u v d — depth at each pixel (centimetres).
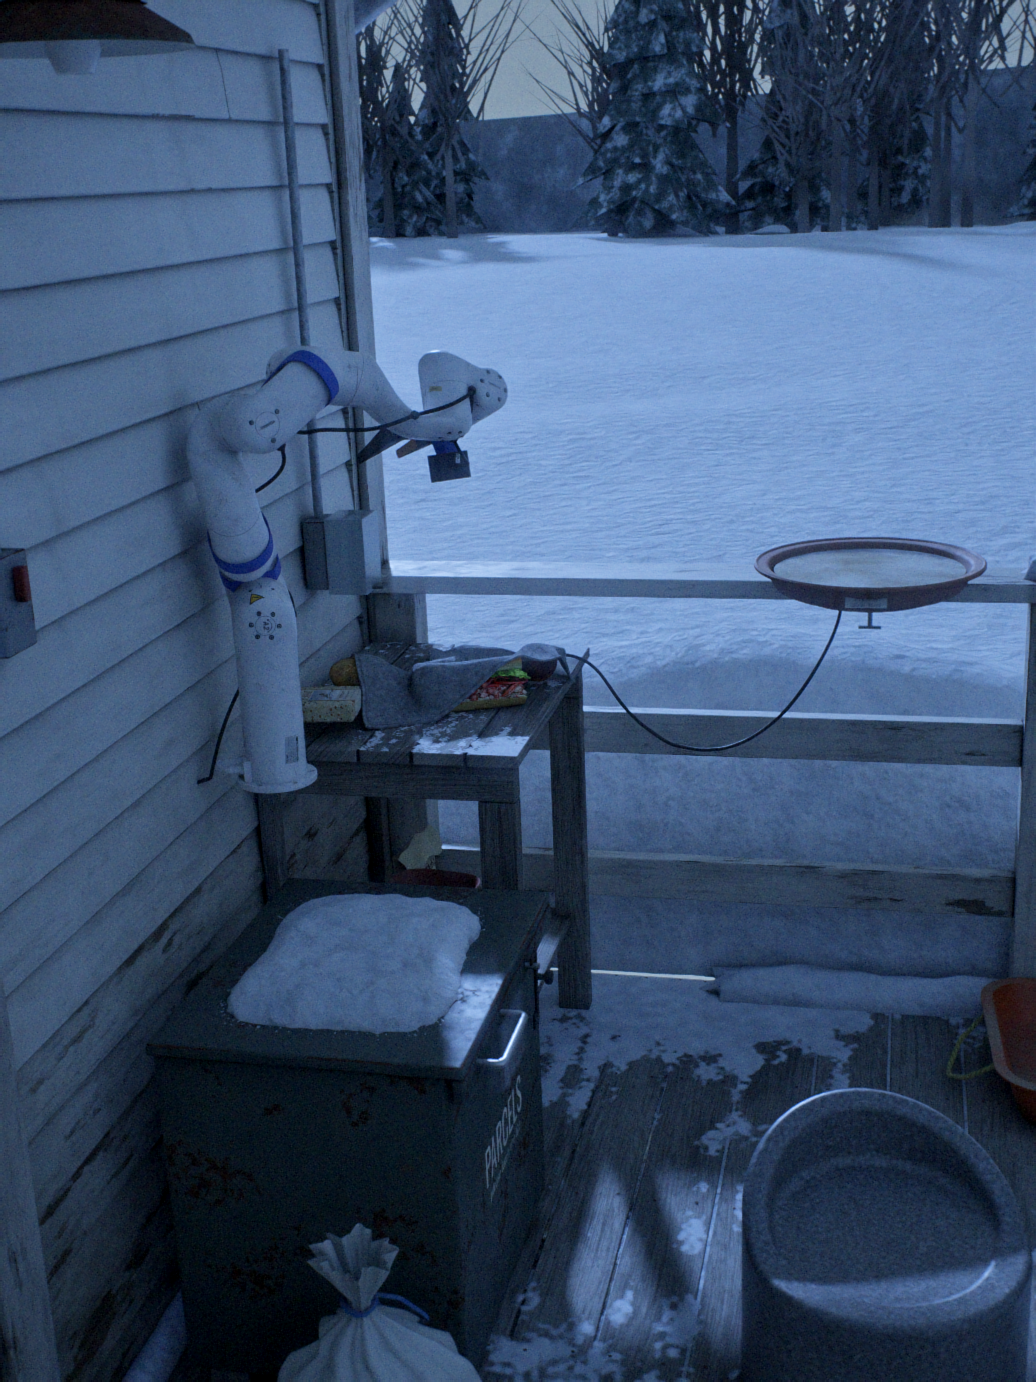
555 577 331.2
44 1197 219.2
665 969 364.7
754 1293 231.8
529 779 377.8
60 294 218.7
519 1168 262.8
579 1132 308.4
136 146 237.9
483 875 283.0
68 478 221.2
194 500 260.7
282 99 286.7
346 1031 227.4
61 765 220.6
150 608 246.3
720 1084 321.9
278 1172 229.3
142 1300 249.2
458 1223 226.4
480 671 295.8
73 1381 229.0
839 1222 238.8
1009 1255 230.8
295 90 298.0
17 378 209.0
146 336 241.7
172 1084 228.7
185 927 261.8
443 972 239.7
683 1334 253.4
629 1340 252.8
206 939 268.8
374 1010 228.9
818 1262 231.1
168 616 251.9
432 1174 224.0
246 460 282.0
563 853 342.3
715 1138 303.9
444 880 313.9
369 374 256.7
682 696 377.0
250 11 277.3
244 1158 229.9
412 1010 228.9
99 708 231.5
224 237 268.4
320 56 308.9
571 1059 333.0
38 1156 218.5
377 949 245.0
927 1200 242.6
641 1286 264.9
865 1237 235.7
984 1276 226.9
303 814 312.1
